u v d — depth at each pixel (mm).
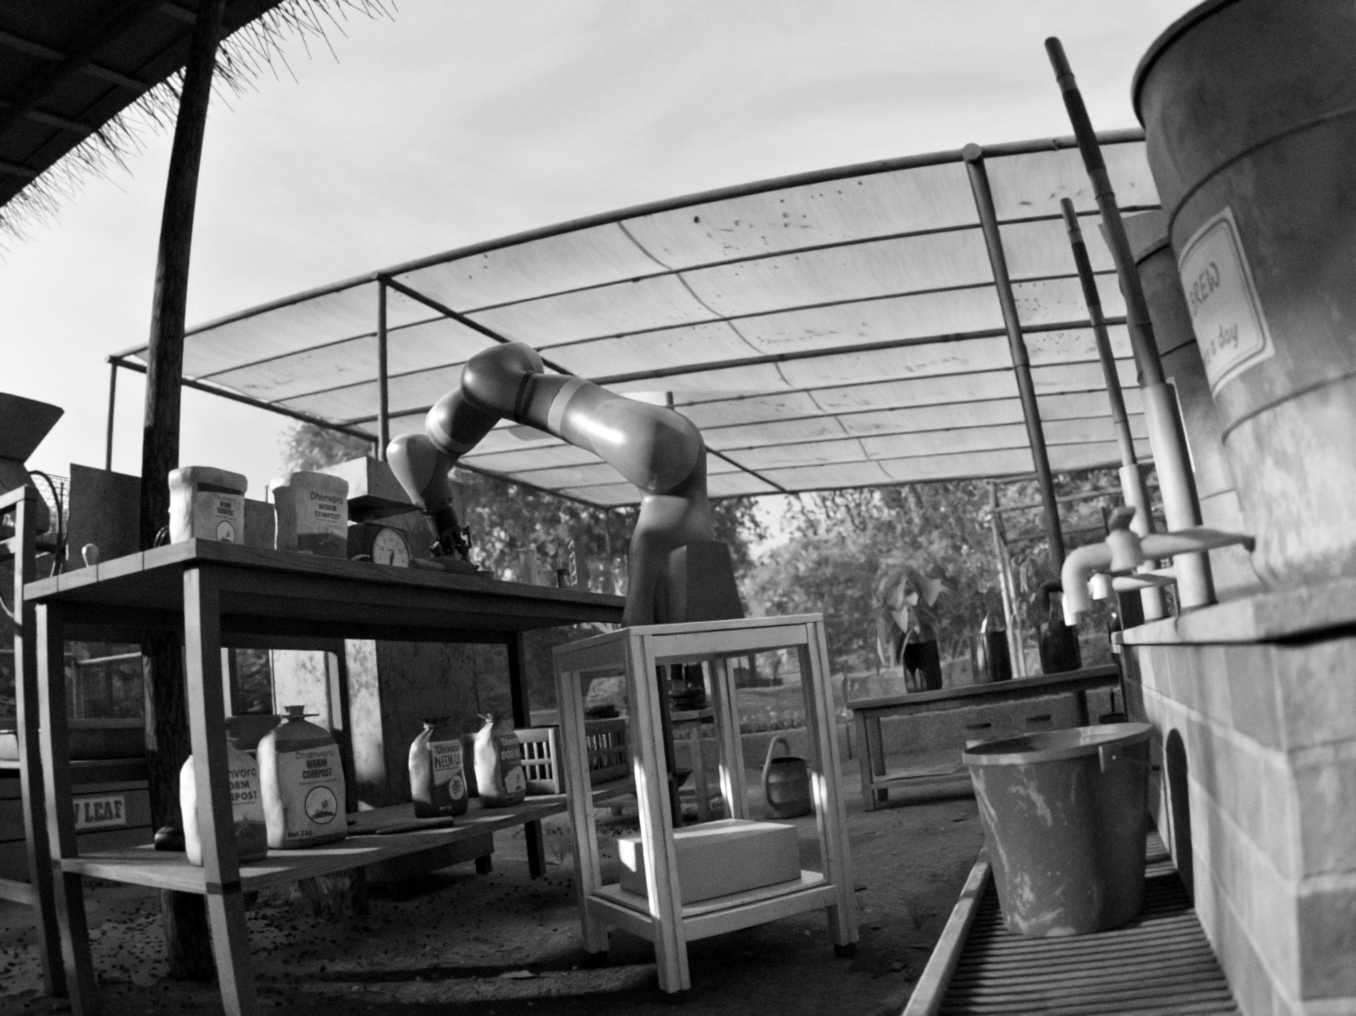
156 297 1947
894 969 1490
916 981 1406
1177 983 793
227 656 2630
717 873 1609
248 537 2231
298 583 1477
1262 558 785
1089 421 9102
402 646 2725
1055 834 1026
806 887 1623
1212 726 793
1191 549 835
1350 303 653
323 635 2164
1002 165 4159
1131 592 1958
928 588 3467
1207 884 890
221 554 1303
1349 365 657
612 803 3846
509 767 2121
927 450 10317
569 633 15907
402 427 9062
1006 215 4683
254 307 5825
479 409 1966
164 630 1805
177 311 1960
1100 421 9073
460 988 1624
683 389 8088
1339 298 660
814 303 6140
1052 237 4867
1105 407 8367
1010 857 1070
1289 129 683
